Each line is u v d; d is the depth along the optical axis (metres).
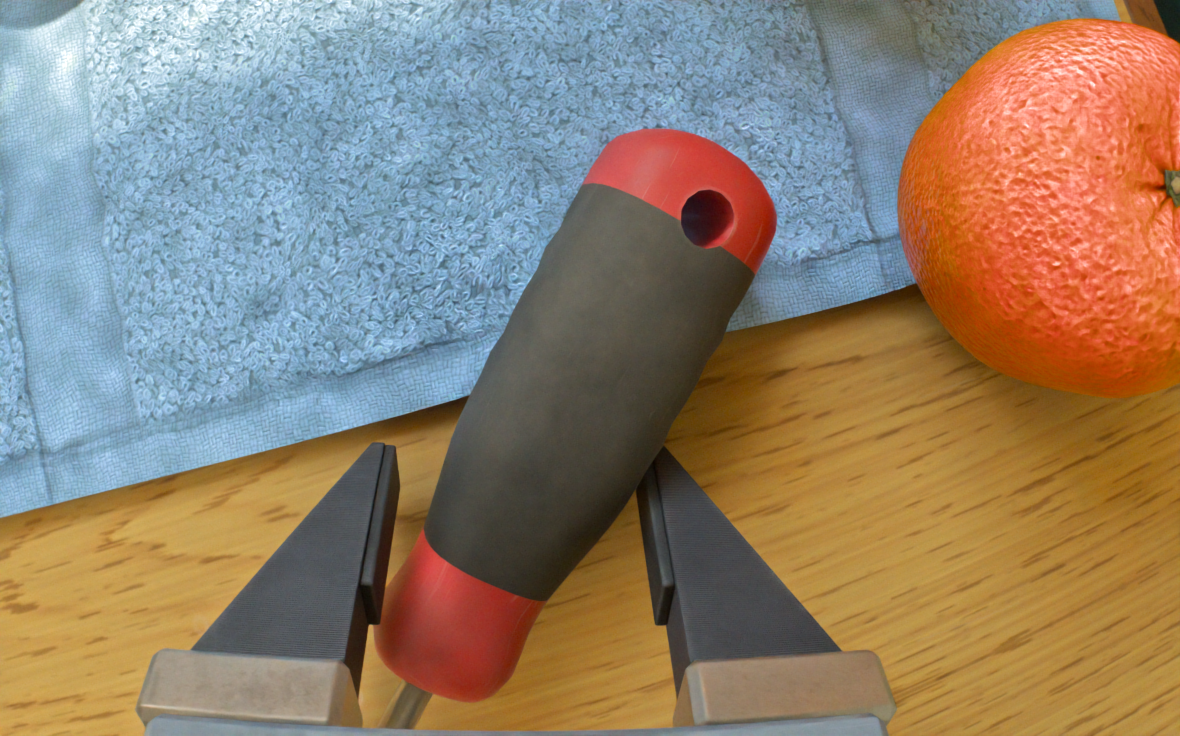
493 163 0.157
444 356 0.155
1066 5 0.171
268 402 0.151
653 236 0.125
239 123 0.153
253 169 0.153
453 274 0.155
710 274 0.128
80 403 0.148
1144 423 0.172
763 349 0.164
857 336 0.166
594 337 0.126
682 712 0.111
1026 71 0.117
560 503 0.129
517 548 0.130
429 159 0.156
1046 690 0.167
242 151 0.153
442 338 0.155
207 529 0.153
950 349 0.168
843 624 0.163
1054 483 0.169
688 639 0.115
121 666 0.150
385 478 0.139
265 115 0.154
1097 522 0.170
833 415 0.165
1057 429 0.169
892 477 0.165
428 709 0.155
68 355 0.148
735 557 0.128
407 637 0.130
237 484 0.154
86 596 0.150
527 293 0.136
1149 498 0.171
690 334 0.130
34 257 0.148
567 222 0.136
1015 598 0.167
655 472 0.145
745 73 0.162
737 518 0.162
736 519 0.162
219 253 0.152
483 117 0.157
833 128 0.163
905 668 0.164
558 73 0.159
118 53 0.151
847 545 0.164
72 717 0.148
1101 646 0.168
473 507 0.128
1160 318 0.111
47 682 0.148
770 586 0.124
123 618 0.150
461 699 0.134
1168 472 0.172
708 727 0.090
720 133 0.161
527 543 0.130
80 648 0.149
